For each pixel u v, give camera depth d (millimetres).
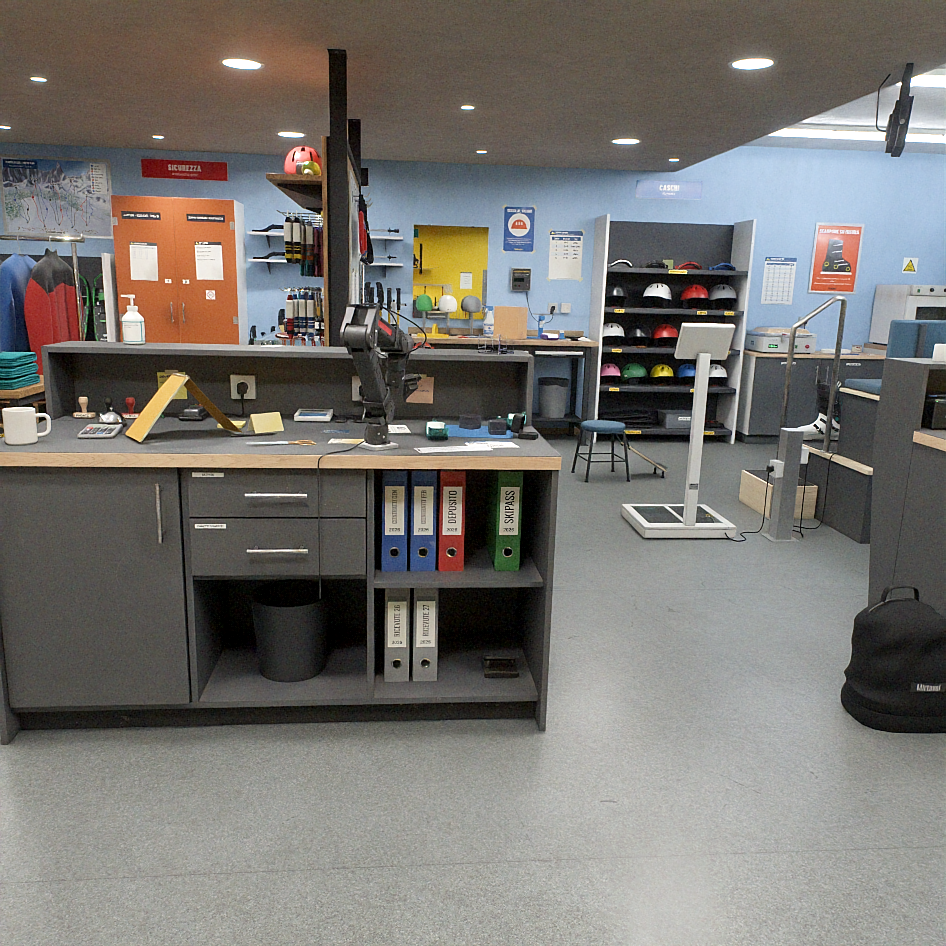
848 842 2107
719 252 7592
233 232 6751
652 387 7394
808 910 1872
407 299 7439
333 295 4085
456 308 7319
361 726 2585
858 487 4652
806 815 2210
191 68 4227
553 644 3215
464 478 2537
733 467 6556
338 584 2978
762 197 7527
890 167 7573
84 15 3422
